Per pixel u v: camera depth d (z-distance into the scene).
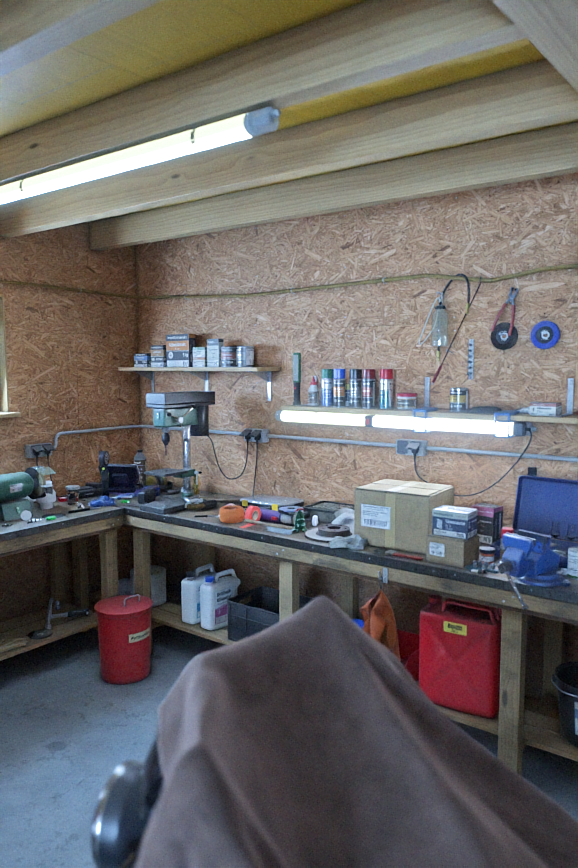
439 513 2.846
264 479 4.173
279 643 1.283
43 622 3.998
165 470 3.928
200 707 0.996
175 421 3.868
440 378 3.417
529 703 3.022
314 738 1.173
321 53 1.801
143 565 3.991
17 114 2.482
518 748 2.698
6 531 3.423
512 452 3.228
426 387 3.461
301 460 3.989
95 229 4.351
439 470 3.463
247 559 4.315
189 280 4.414
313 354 3.873
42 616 4.093
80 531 3.747
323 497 3.916
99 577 4.627
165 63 2.067
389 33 1.680
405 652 3.457
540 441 3.144
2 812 2.645
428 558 2.879
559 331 3.042
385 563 2.933
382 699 1.269
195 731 0.935
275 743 1.098
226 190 2.923
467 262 3.281
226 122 2.033
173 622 3.988
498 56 2.030
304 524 3.394
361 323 3.666
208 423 4.089
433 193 2.992
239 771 0.950
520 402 3.184
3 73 1.738
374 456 3.687
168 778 0.850
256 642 1.264
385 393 3.465
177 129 2.159
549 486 3.119
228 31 1.869
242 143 2.778
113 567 3.990
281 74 1.884
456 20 1.576
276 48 1.887
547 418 2.919
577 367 3.018
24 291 4.069
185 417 3.934
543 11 1.427
